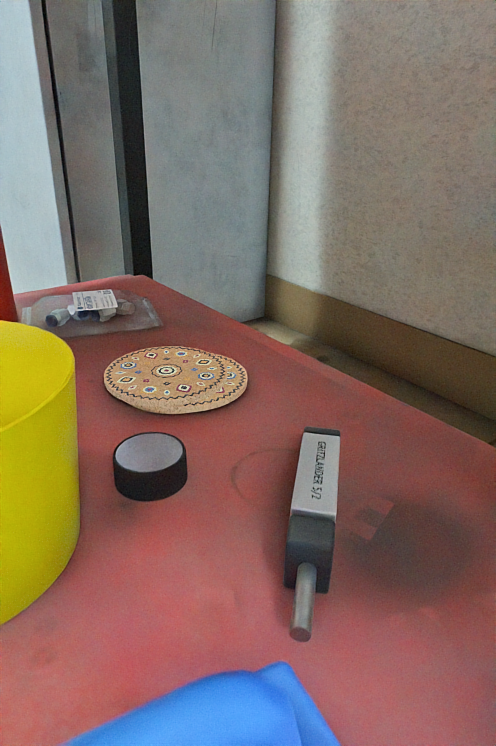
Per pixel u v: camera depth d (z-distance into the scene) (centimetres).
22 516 21.8
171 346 47.4
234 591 25.2
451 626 23.7
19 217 90.7
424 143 71.2
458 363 75.2
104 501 30.8
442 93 67.5
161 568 26.4
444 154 69.4
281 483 32.6
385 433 37.9
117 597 24.8
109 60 62.0
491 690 21.1
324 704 20.5
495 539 28.6
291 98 87.9
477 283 70.4
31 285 95.8
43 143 72.5
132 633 23.1
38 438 21.2
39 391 29.7
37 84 68.7
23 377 29.9
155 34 74.8
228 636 23.1
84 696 20.6
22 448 20.6
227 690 12.7
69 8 67.1
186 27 77.1
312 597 22.5
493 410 72.8
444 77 66.7
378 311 85.0
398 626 23.7
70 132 72.5
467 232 69.7
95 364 47.2
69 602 24.5
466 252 70.5
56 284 84.2
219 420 39.1
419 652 22.6
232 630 23.3
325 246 90.5
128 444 32.4
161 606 24.4
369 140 78.0
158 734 11.8
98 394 42.3
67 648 22.4
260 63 86.8
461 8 63.0
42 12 65.7
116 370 42.8
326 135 84.1
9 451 20.0
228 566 26.6
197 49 79.3
